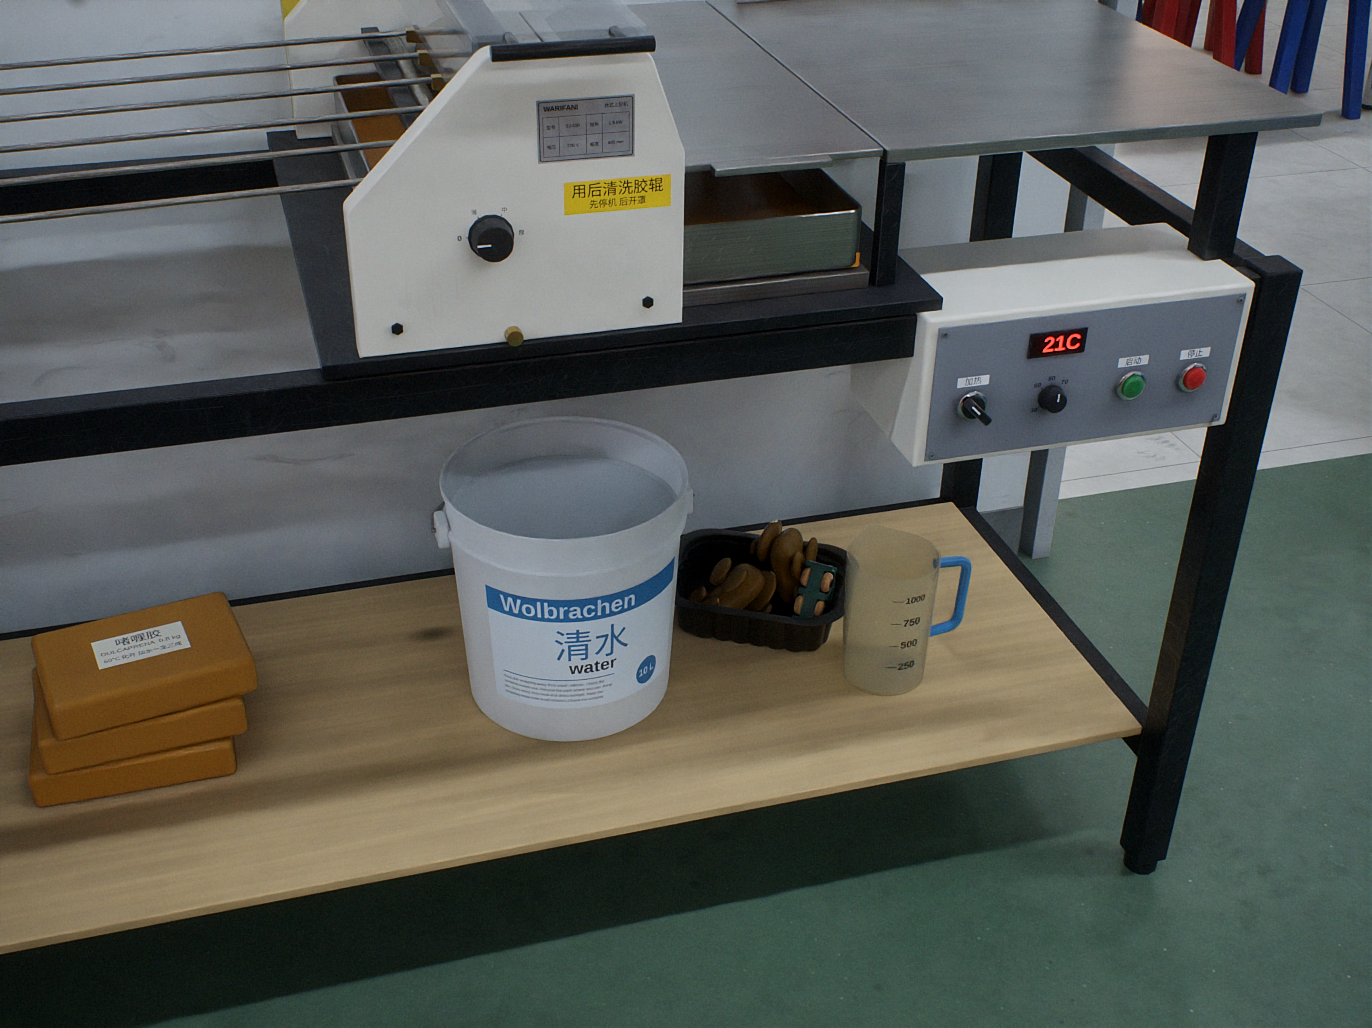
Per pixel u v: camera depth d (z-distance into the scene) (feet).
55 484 6.217
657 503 5.846
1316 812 6.364
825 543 6.821
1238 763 6.611
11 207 5.345
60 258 5.783
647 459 5.816
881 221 4.415
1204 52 15.868
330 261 4.599
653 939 5.724
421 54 5.030
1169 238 4.980
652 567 5.406
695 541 6.480
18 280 5.780
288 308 6.130
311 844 5.206
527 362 4.210
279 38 5.618
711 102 4.630
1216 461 5.134
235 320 6.092
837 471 7.282
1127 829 6.020
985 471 7.534
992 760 5.667
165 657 5.316
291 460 6.458
